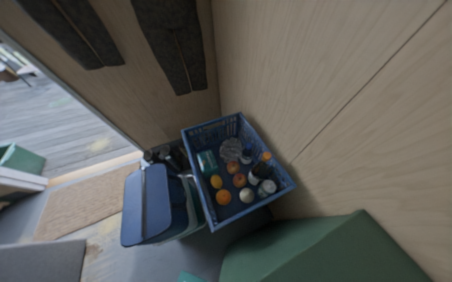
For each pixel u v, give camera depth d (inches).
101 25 21.30
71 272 31.01
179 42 27.28
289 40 12.96
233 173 27.48
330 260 9.75
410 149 7.98
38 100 76.50
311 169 16.46
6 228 38.81
